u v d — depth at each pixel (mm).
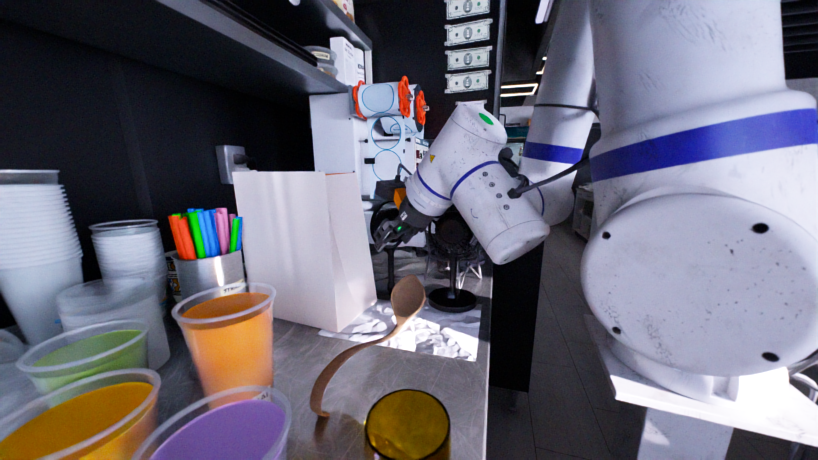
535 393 1546
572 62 437
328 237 509
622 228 264
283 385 414
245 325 294
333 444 325
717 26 225
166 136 751
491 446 1250
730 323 221
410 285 608
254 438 212
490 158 453
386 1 1138
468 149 445
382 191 626
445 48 1120
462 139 441
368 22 1173
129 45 598
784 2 3817
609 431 1323
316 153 1011
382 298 680
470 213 445
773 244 199
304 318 572
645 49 252
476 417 360
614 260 272
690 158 231
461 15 1080
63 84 572
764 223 205
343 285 581
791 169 215
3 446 209
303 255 539
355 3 1168
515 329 1298
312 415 364
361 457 311
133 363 320
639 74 258
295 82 842
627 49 264
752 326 212
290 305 579
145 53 638
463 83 1130
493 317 1313
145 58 666
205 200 861
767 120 213
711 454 423
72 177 591
